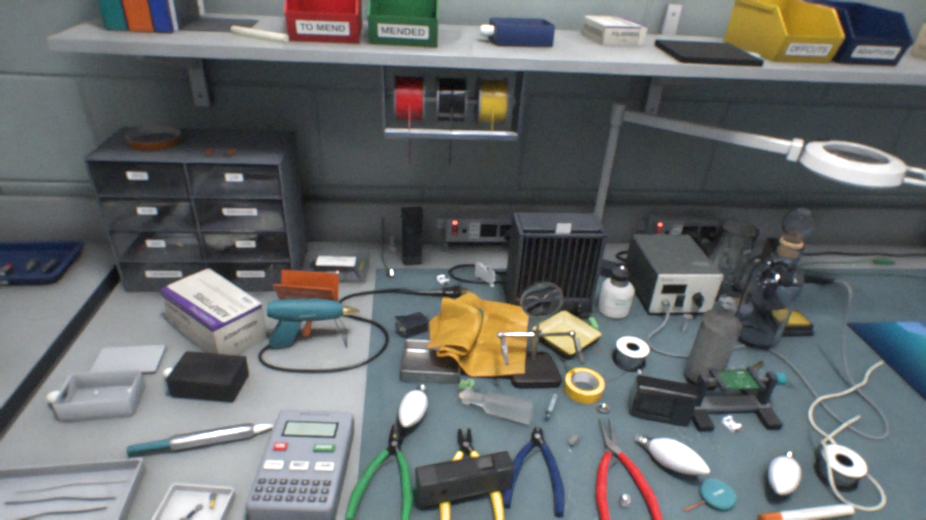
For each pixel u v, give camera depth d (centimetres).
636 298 111.5
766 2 101.6
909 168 93.6
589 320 103.9
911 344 103.8
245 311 89.9
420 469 68.9
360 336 97.3
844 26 92.1
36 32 98.8
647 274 106.8
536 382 88.2
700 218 126.3
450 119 90.5
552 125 116.2
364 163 116.7
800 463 79.8
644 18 106.9
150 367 87.3
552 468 75.2
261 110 109.3
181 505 68.8
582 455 78.7
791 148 96.6
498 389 88.4
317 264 110.6
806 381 93.6
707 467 73.8
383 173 118.3
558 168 121.3
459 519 69.4
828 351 101.2
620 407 86.7
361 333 98.0
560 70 85.1
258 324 92.9
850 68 91.0
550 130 116.7
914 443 84.2
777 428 84.5
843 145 98.1
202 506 68.6
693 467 74.0
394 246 122.9
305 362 91.1
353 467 75.0
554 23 105.8
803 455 81.0
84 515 67.1
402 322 97.6
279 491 66.7
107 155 91.9
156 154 93.4
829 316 110.3
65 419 78.3
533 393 88.1
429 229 123.5
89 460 73.6
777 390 92.0
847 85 117.5
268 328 97.6
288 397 84.7
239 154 95.5
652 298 104.8
